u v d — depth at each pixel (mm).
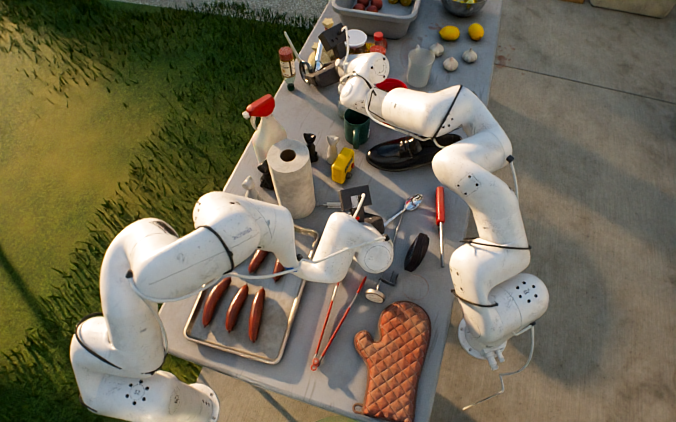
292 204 1172
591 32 2839
